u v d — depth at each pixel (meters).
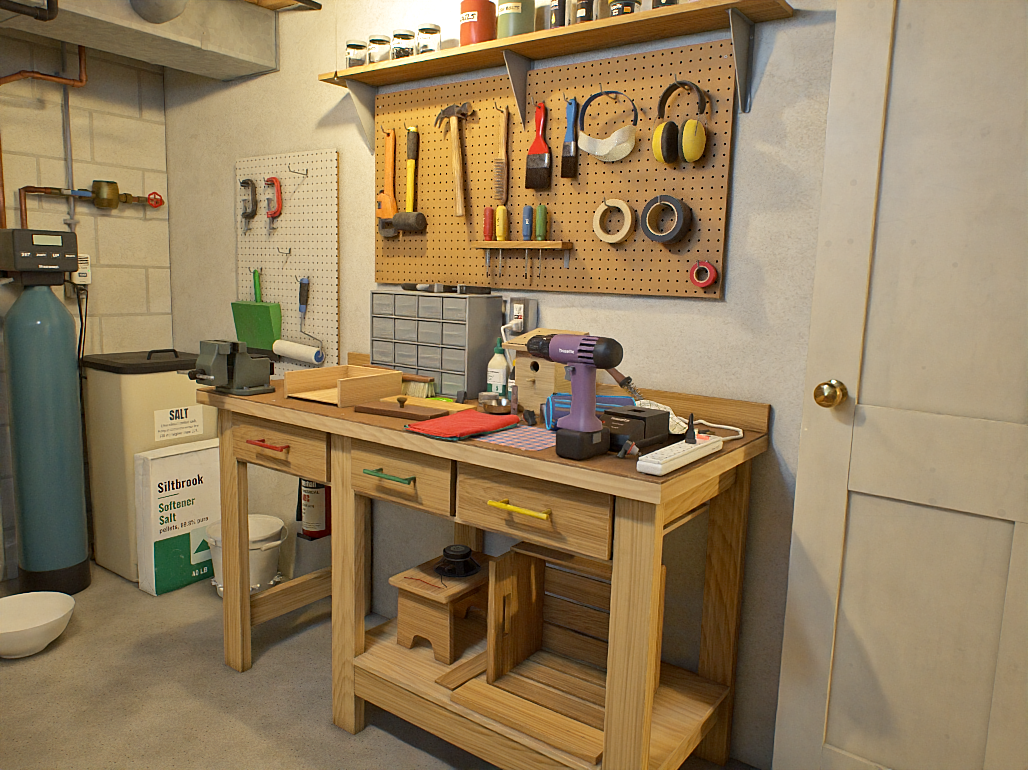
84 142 3.015
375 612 2.776
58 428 2.745
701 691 1.895
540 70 2.107
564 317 2.169
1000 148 1.371
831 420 1.586
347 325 2.712
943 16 1.406
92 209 3.066
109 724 2.057
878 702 1.595
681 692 1.888
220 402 2.169
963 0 1.385
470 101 2.261
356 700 2.033
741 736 1.976
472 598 2.221
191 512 2.934
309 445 2.008
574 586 1.992
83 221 3.044
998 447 1.406
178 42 2.485
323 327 2.753
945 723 1.519
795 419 1.814
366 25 2.512
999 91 1.364
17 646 2.328
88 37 2.448
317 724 2.086
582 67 2.029
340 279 2.710
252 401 2.080
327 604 2.832
